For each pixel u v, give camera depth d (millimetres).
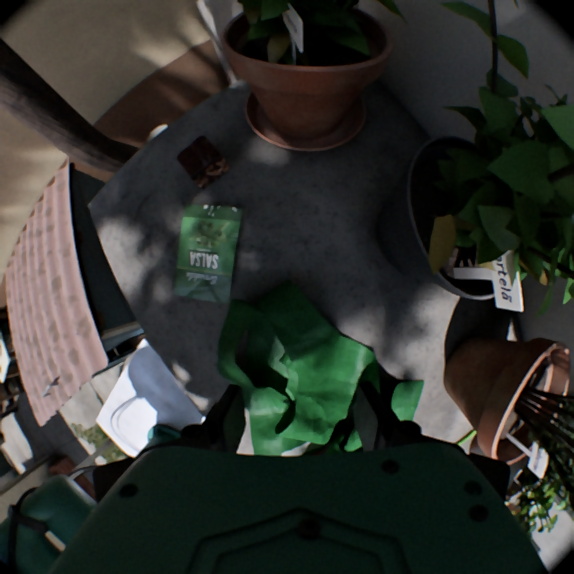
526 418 117
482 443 134
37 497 86
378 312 254
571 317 127
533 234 51
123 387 379
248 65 114
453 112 167
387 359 258
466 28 62
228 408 96
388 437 74
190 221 255
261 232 258
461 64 105
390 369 258
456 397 210
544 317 179
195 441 71
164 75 576
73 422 1361
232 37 119
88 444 1368
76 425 1356
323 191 249
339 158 244
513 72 62
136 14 247
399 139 234
